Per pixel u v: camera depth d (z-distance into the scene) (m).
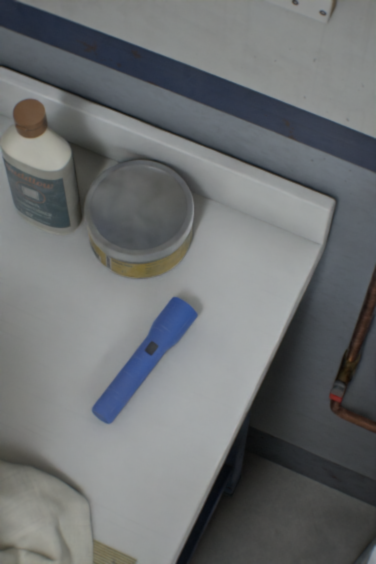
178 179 1.311
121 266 1.306
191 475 1.236
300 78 1.144
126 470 1.238
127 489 1.229
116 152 1.373
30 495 1.185
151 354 1.260
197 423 1.260
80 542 1.199
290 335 1.663
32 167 1.227
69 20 1.234
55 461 1.241
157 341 1.267
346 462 2.002
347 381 1.573
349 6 1.022
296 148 1.253
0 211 1.365
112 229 1.287
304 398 1.839
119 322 1.308
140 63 1.245
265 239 1.351
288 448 2.069
